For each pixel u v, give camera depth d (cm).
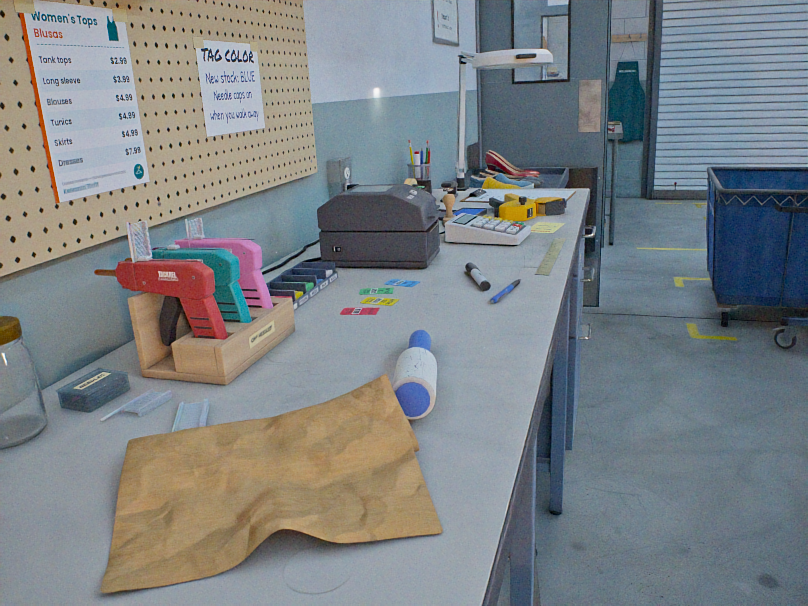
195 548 52.2
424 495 57.1
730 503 198.2
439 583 47.6
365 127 193.1
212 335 83.8
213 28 114.1
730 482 208.5
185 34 106.8
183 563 50.5
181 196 108.2
